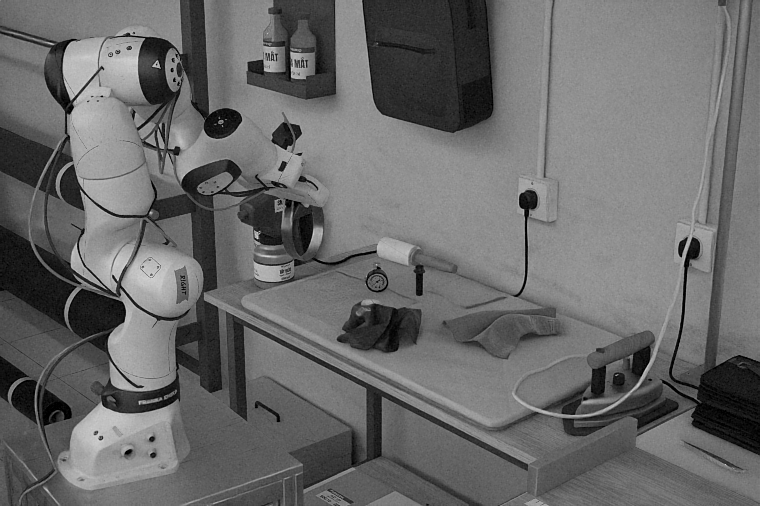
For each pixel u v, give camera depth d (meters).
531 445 2.141
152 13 3.771
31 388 3.920
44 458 2.093
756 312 2.339
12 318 4.743
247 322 2.779
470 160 2.844
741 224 2.321
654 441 2.051
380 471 3.202
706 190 2.346
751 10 2.141
